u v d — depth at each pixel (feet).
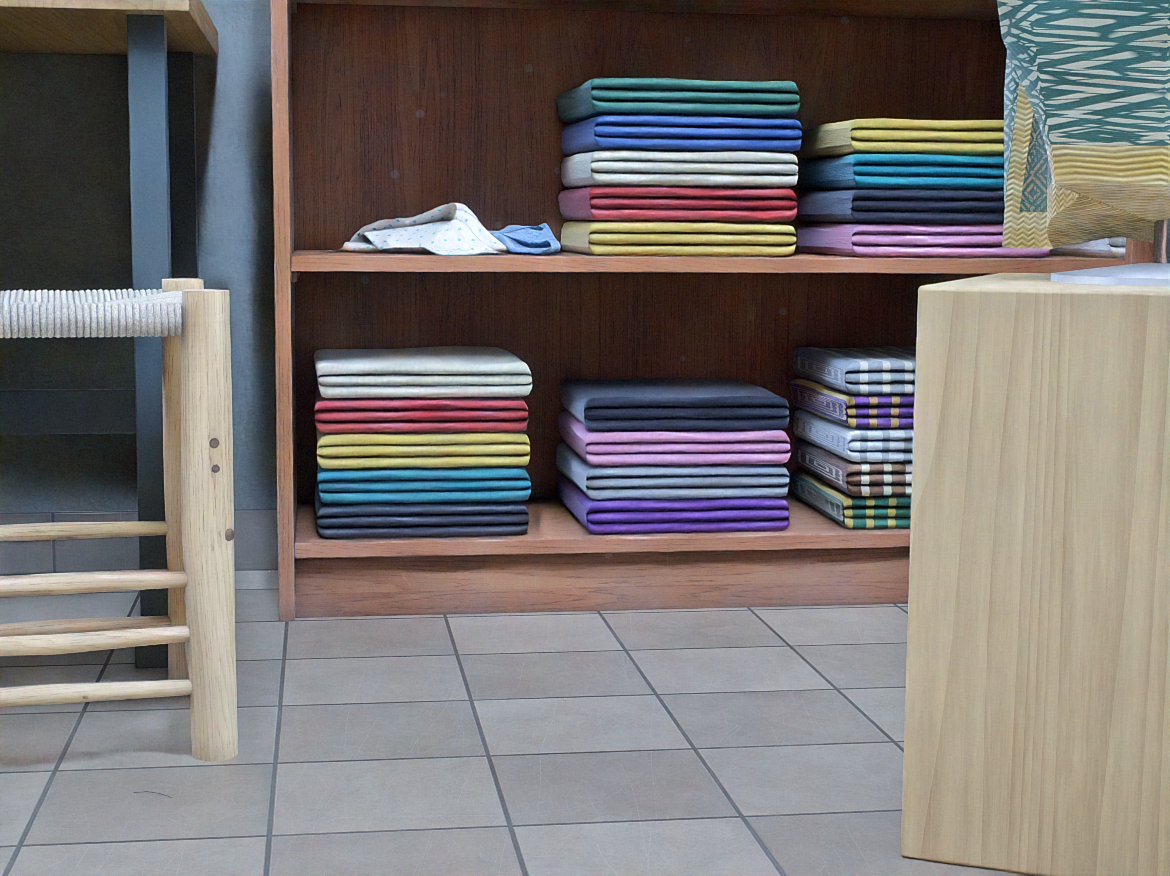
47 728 5.881
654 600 7.724
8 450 8.284
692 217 7.559
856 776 5.443
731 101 7.518
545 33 8.358
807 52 8.544
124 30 7.018
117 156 8.190
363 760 5.564
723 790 5.300
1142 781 4.495
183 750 5.652
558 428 8.600
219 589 5.488
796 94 7.557
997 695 4.606
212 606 5.481
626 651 6.985
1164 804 4.481
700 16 8.451
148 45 6.451
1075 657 4.522
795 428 8.625
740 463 7.710
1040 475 4.503
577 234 7.850
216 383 5.403
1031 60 4.698
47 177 8.158
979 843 4.667
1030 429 4.499
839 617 7.610
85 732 5.839
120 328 5.330
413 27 8.270
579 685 6.473
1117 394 4.411
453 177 8.381
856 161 7.625
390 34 8.259
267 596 7.936
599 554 7.664
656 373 8.635
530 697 6.307
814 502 8.311
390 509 7.510
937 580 4.630
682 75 8.473
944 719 4.665
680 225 7.540
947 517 4.602
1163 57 4.536
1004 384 4.510
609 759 5.594
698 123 7.491
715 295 8.628
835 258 7.593
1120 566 4.455
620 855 4.754
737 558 7.753
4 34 7.214
